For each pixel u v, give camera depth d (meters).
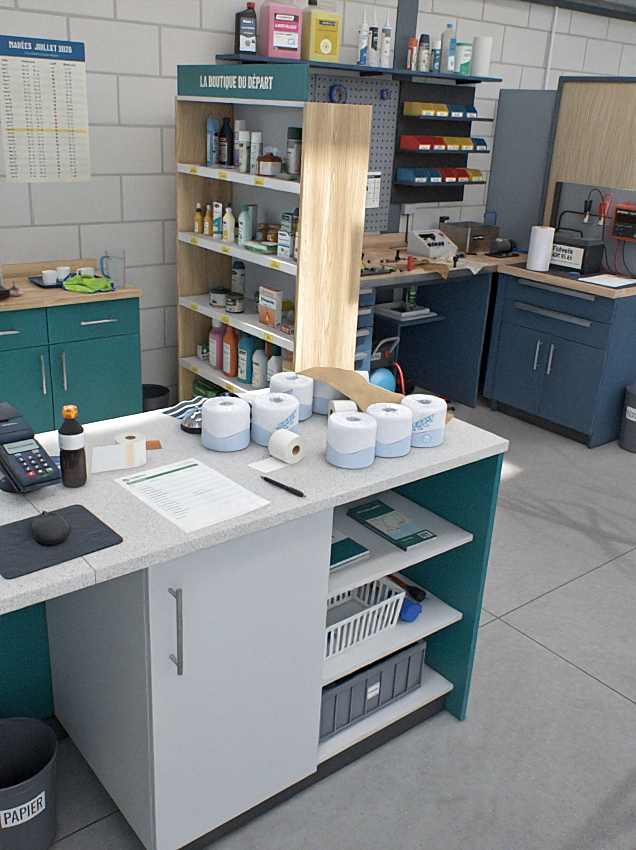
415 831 2.077
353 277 3.459
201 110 3.844
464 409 5.055
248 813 2.067
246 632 1.795
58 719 2.258
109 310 3.624
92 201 3.903
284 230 3.617
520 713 2.507
